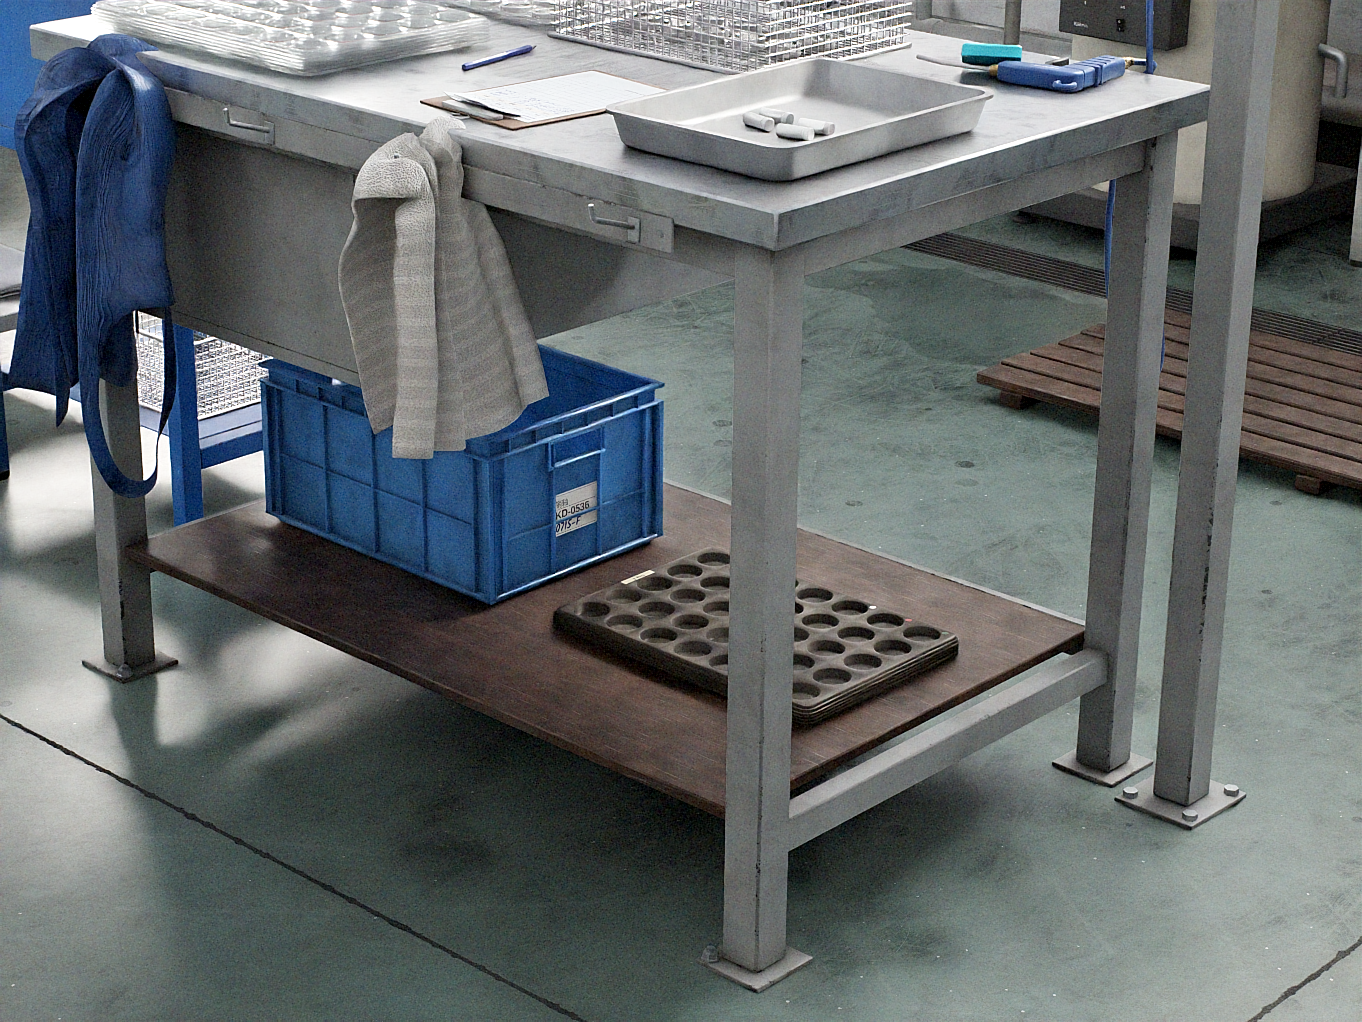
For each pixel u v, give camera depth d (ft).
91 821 10.627
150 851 10.410
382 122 9.629
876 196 8.822
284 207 10.483
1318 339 16.471
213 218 10.809
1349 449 14.226
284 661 12.016
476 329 9.594
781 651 9.210
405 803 10.792
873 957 9.741
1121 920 10.000
